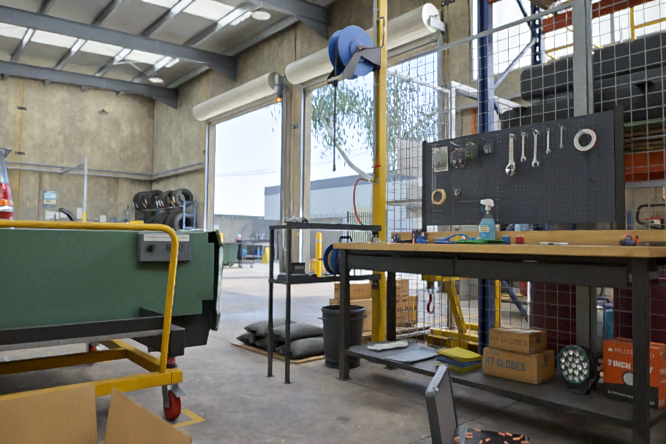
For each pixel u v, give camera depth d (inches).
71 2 458.28
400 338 162.96
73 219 564.31
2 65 586.52
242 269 606.19
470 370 110.59
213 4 474.51
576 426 98.26
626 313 108.27
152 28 515.55
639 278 78.92
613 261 83.06
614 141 101.90
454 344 161.42
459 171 130.30
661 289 103.99
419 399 115.19
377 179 152.12
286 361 127.02
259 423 99.04
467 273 103.56
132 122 770.86
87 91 729.59
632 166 103.21
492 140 122.73
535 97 130.21
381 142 152.77
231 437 91.75
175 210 715.83
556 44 305.53
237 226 884.23
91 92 733.15
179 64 639.93
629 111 103.89
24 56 595.48
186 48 557.65
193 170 670.12
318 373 137.10
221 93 623.54
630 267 83.38
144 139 782.26
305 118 490.18
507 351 104.73
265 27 527.79
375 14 154.19
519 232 116.99
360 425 98.59
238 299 303.91
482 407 109.76
